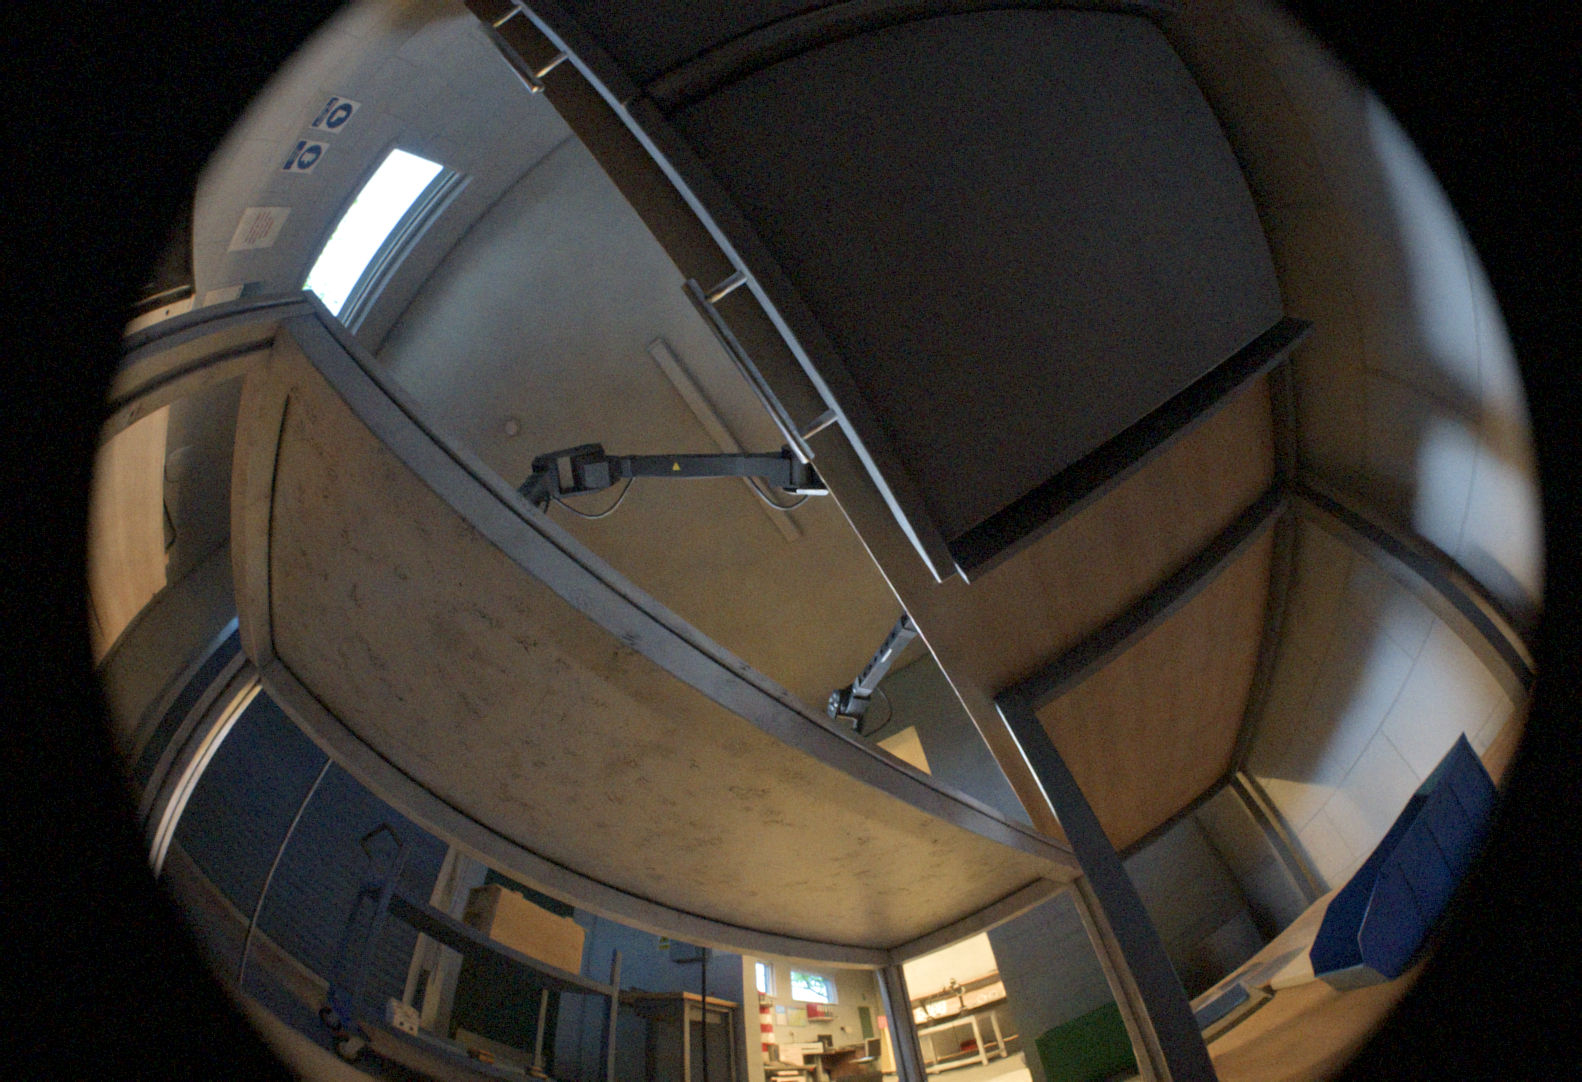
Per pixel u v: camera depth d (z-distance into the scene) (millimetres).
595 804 364
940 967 4438
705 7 135
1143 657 617
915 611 514
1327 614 481
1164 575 542
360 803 1705
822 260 247
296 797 1207
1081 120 191
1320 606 499
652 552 2963
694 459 735
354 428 156
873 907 539
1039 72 170
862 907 534
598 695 300
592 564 258
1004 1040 2905
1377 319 165
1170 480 471
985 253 250
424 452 190
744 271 260
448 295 1939
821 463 424
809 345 259
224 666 976
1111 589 539
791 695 330
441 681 283
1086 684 622
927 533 326
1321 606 496
